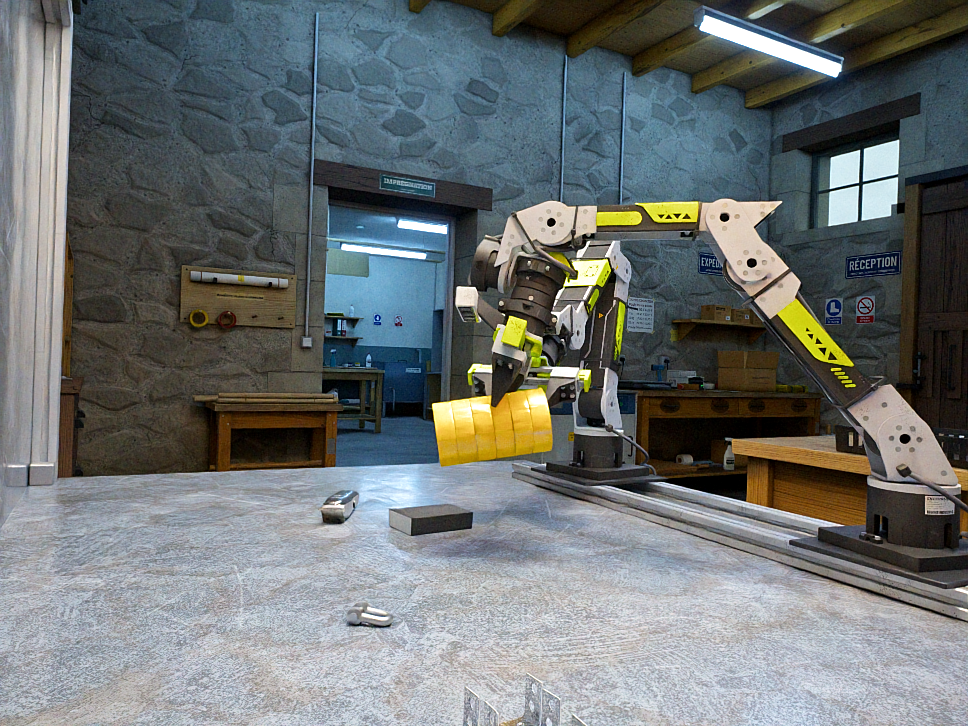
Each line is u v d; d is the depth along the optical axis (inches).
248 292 183.85
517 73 222.51
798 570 34.20
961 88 217.12
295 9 189.27
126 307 171.16
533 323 35.54
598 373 52.81
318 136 192.78
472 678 21.30
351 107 197.06
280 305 187.81
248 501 45.94
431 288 549.42
